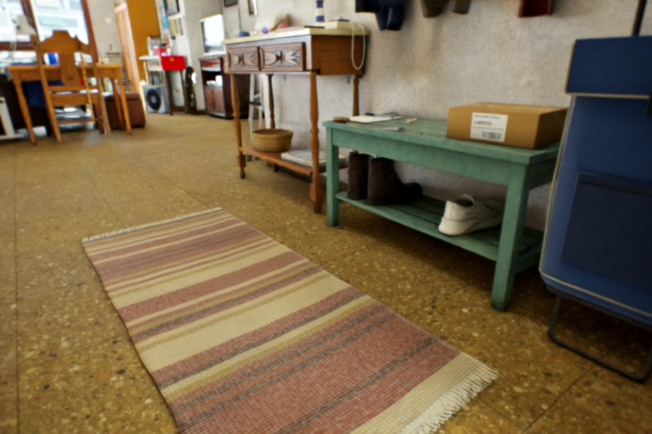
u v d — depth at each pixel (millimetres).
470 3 1298
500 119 1081
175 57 5545
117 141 3903
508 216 1064
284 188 2320
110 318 1158
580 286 946
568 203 922
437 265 1413
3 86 3891
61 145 3767
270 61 1894
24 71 3587
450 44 1461
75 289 1314
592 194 870
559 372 921
